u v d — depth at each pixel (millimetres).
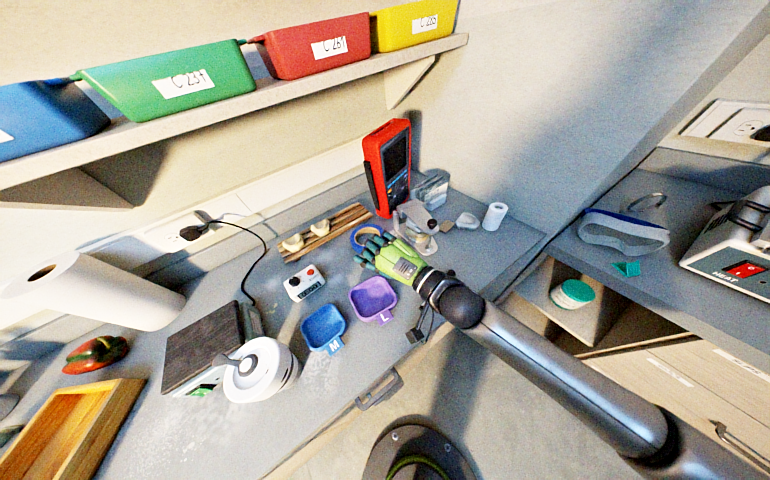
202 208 489
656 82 275
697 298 398
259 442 324
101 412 346
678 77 260
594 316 709
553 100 370
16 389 450
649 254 473
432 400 994
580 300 663
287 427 332
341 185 692
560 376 229
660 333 476
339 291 491
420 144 723
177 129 258
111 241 433
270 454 313
